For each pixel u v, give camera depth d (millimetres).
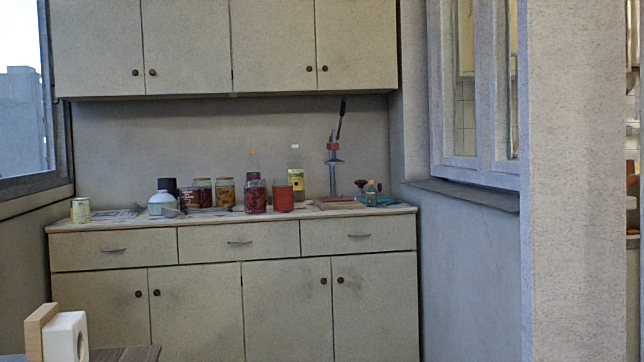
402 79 2928
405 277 2739
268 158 3164
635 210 1920
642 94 1698
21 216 2294
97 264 2556
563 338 1708
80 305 2557
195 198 2833
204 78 2803
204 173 3124
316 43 2862
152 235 2579
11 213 2196
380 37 2900
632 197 1770
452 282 2356
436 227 2519
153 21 2757
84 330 907
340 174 3219
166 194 2772
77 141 3032
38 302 2439
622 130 1695
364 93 3185
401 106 2968
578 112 1673
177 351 2623
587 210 1695
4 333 2082
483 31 2310
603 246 1708
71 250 2539
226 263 2632
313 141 3190
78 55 2723
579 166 1683
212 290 2627
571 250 1695
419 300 2812
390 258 2725
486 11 2307
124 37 2745
